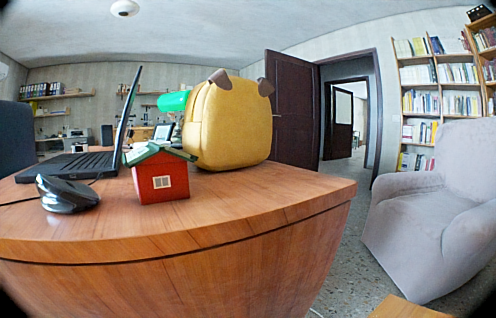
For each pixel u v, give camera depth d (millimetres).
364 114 8092
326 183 323
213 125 366
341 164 3748
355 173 2953
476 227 256
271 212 220
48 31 1171
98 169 316
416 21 1163
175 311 172
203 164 384
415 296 355
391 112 1787
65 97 2639
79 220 147
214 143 372
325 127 4069
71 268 106
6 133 291
